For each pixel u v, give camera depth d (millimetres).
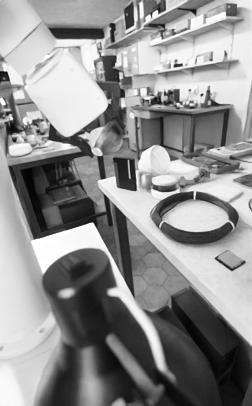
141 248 1732
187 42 2840
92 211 1961
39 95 329
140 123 3672
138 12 3185
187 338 249
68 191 2102
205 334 834
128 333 173
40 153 1499
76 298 144
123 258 858
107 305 157
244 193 585
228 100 2539
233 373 910
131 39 3767
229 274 349
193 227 468
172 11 2585
